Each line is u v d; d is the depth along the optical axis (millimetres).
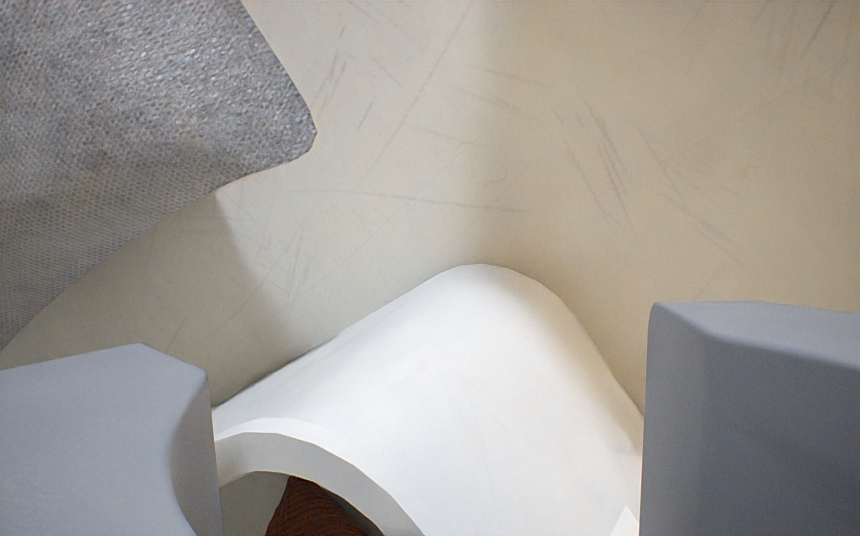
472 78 189
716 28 165
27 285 225
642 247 187
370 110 202
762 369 77
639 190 183
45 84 185
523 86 185
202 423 72
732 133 171
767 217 174
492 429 162
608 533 172
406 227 210
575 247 193
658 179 180
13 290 227
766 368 77
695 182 177
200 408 72
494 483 157
